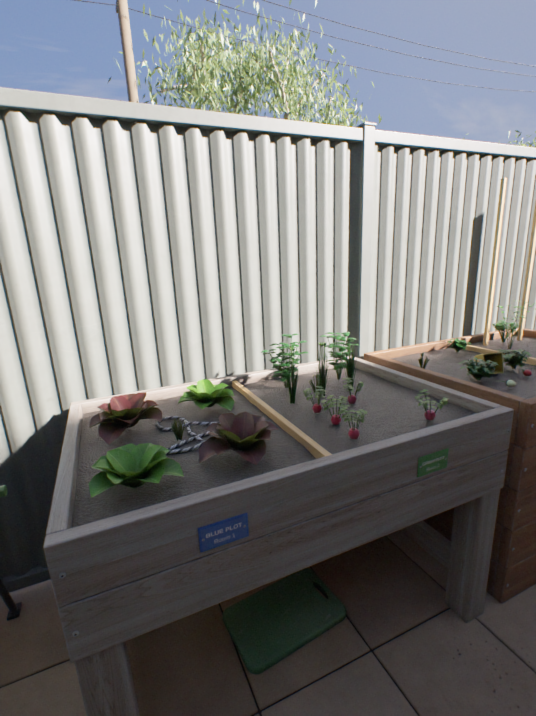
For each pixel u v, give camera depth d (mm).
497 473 1144
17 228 1228
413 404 1279
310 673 1144
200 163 1389
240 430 1024
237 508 785
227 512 777
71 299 1335
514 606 1327
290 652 1195
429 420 1147
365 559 1566
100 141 1267
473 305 2147
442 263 1981
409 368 1580
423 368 1549
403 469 967
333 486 881
